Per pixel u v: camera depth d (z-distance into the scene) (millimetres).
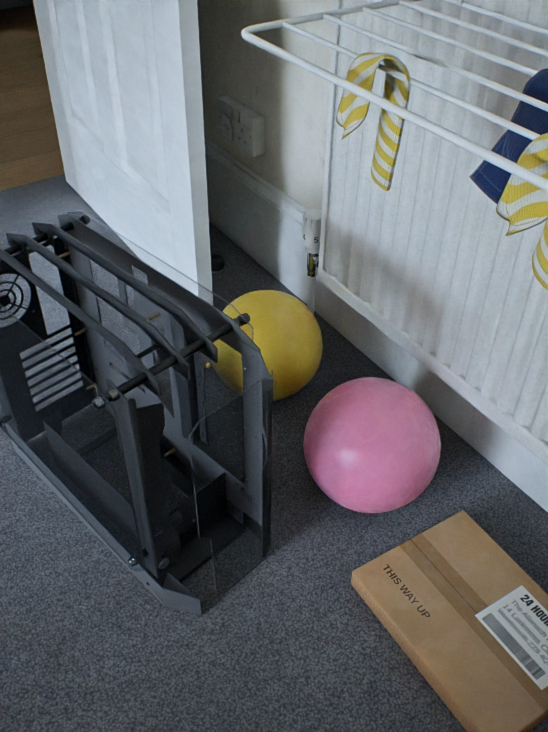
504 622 999
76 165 1911
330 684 967
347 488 1077
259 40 752
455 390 1163
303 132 1421
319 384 1421
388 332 1263
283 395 1313
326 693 958
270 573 1097
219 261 1698
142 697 951
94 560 1112
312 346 1286
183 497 1207
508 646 972
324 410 1110
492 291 1015
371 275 1257
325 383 1424
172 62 1225
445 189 1027
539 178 516
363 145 1139
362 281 1277
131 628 1026
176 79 1235
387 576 1055
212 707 942
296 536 1149
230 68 1566
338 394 1115
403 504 1107
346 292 1331
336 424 1077
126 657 993
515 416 1067
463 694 922
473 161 967
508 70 862
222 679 971
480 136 940
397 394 1093
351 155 1174
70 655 994
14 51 2950
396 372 1416
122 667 982
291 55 715
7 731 915
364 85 691
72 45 1621
